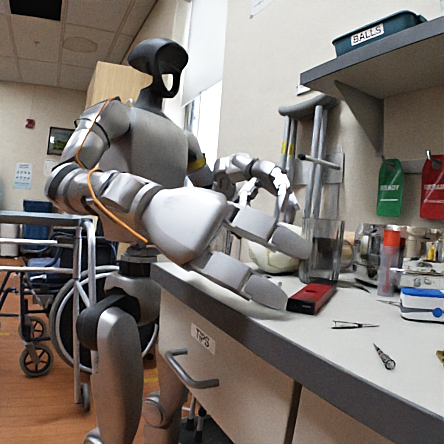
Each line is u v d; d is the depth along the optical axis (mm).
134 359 644
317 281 453
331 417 228
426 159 603
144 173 674
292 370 252
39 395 1403
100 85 2281
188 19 2305
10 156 4976
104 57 4080
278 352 270
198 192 360
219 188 825
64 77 4777
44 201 5280
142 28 3258
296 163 1016
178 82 775
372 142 734
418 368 206
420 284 442
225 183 805
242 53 1354
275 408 289
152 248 761
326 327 298
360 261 525
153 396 886
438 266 435
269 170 691
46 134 5208
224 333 383
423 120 642
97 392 632
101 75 2277
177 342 514
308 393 253
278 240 335
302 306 341
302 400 259
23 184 5106
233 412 354
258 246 560
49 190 469
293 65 1049
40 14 2942
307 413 251
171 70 768
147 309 726
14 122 4956
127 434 634
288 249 332
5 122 4890
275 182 674
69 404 1377
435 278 436
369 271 499
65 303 1547
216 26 1869
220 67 1791
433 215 587
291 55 1058
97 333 622
